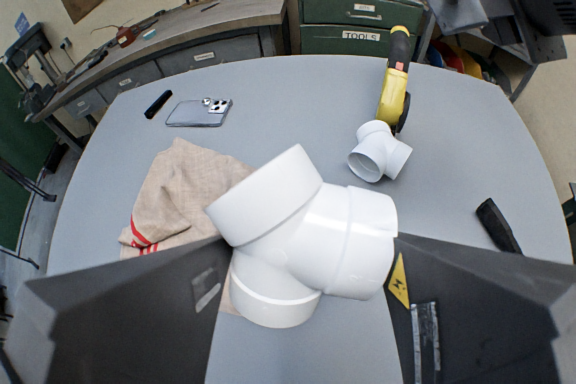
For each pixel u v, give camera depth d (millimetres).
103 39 844
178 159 324
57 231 308
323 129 352
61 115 1385
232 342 220
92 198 337
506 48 511
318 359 205
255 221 75
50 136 1338
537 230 227
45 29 457
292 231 78
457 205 273
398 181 299
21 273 980
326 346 212
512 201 261
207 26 475
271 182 74
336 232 78
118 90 662
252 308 91
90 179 364
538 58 55
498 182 281
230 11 518
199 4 696
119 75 593
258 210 74
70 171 1534
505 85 787
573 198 235
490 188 278
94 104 698
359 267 75
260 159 334
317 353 209
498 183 280
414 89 396
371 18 583
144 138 393
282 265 80
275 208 75
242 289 91
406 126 346
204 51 577
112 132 428
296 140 346
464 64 895
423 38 662
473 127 341
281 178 76
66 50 758
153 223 265
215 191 309
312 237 78
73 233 302
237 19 466
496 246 234
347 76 421
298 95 398
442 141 328
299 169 81
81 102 659
